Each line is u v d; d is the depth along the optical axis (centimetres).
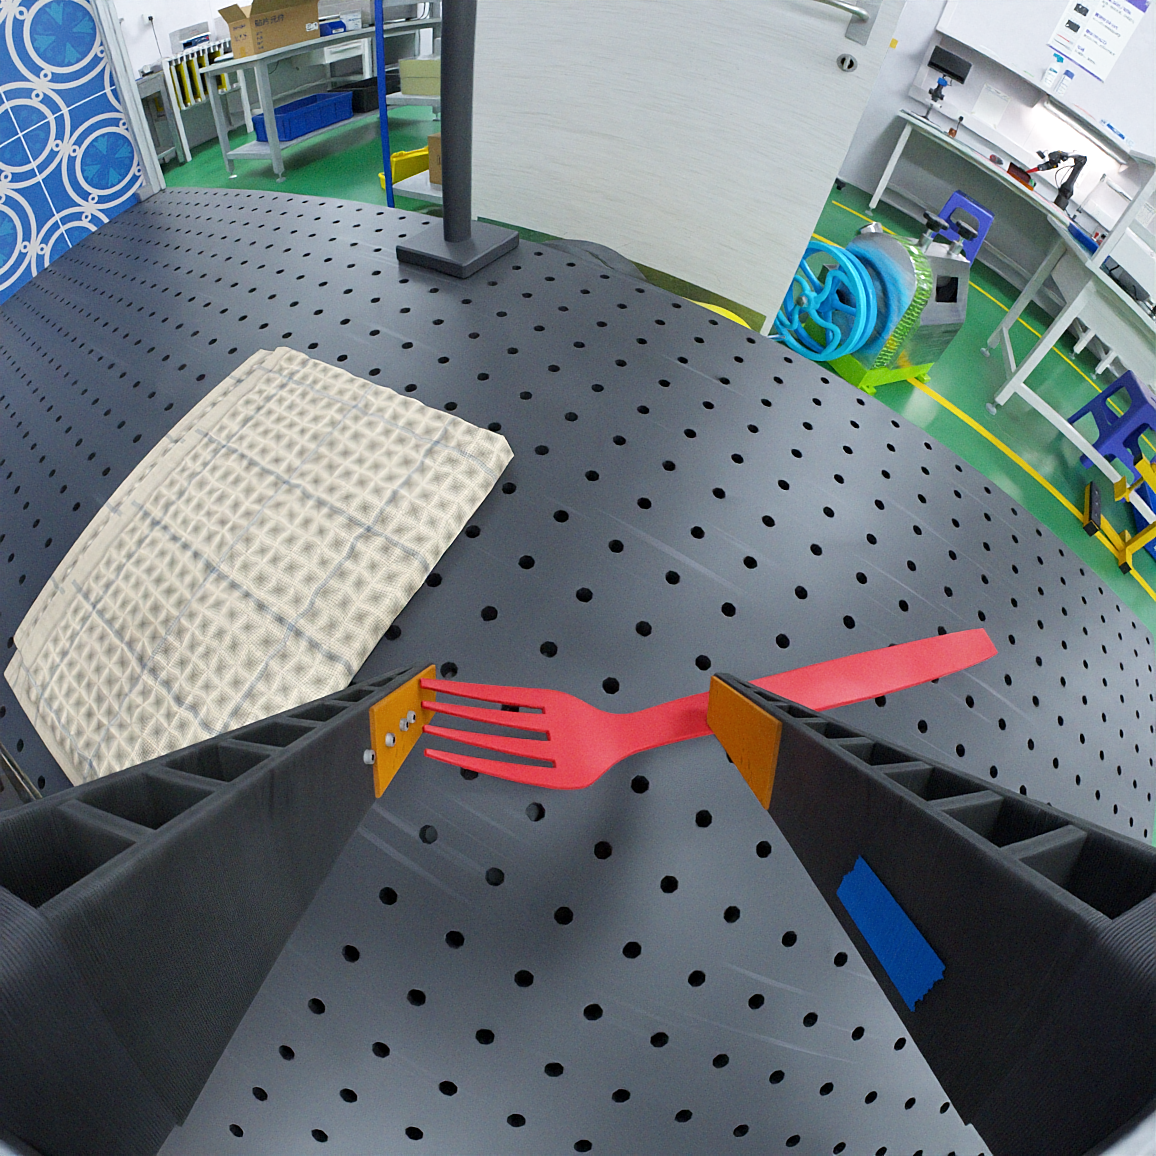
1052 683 20.8
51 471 19.2
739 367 26.9
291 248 29.2
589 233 116.9
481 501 20.6
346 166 186.3
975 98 158.5
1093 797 18.1
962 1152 9.9
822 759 7.2
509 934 14.4
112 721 14.0
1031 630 22.0
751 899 15.5
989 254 242.1
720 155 84.8
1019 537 24.9
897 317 113.0
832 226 205.3
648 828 16.4
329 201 33.2
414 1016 12.7
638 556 20.7
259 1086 10.2
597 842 16.0
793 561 21.6
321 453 19.9
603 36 67.6
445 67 17.2
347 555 18.1
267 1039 11.2
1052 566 24.5
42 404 21.3
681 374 25.9
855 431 26.1
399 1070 11.7
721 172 88.3
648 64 71.0
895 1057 12.7
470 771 17.6
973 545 23.8
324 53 221.0
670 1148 11.1
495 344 25.4
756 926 15.1
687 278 116.6
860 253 112.1
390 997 12.8
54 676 14.1
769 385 26.6
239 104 236.0
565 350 25.7
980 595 22.4
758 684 14.5
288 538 18.1
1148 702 21.3
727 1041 13.2
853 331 116.9
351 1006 12.5
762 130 75.4
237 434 20.0
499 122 95.3
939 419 140.8
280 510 18.6
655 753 17.5
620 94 79.9
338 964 13.1
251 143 174.8
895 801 5.2
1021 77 125.3
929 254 104.0
